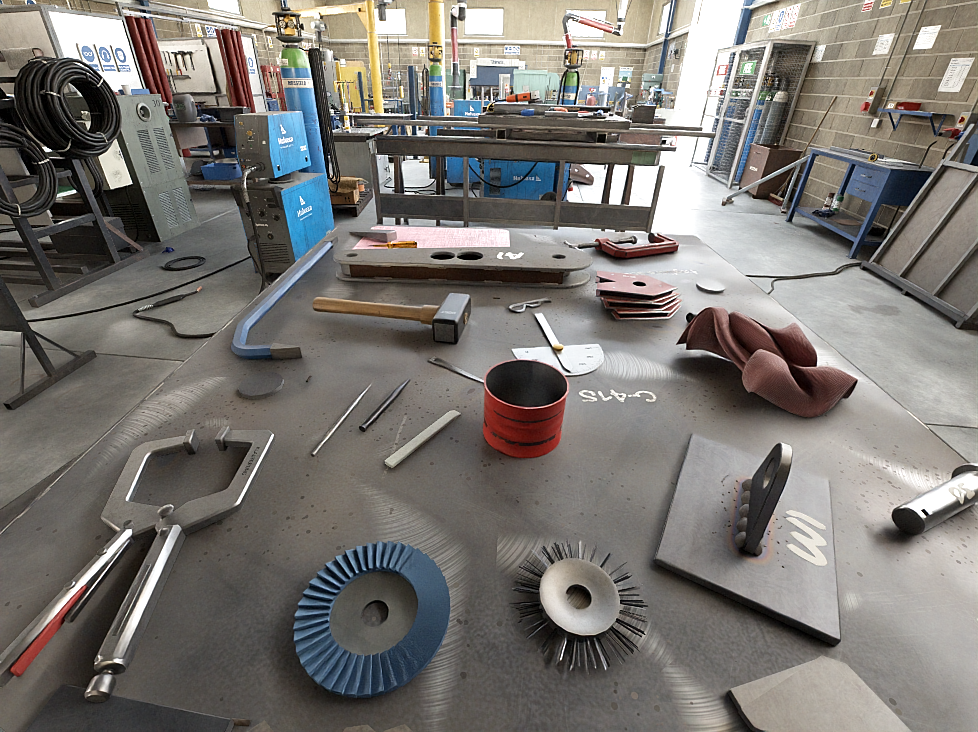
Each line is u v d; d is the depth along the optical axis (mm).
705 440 532
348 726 294
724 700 310
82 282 3249
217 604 361
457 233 1261
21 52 2702
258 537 417
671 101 12169
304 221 3361
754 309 878
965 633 347
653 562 404
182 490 461
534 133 4319
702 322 691
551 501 462
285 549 407
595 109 4223
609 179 4390
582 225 3702
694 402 612
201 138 5974
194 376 639
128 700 293
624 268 1055
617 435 552
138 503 425
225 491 439
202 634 340
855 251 4189
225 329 760
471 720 299
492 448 528
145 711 288
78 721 281
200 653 329
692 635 349
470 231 1281
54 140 2801
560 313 840
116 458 497
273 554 402
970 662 328
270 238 3204
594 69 16845
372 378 645
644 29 15987
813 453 530
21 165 2889
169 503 447
